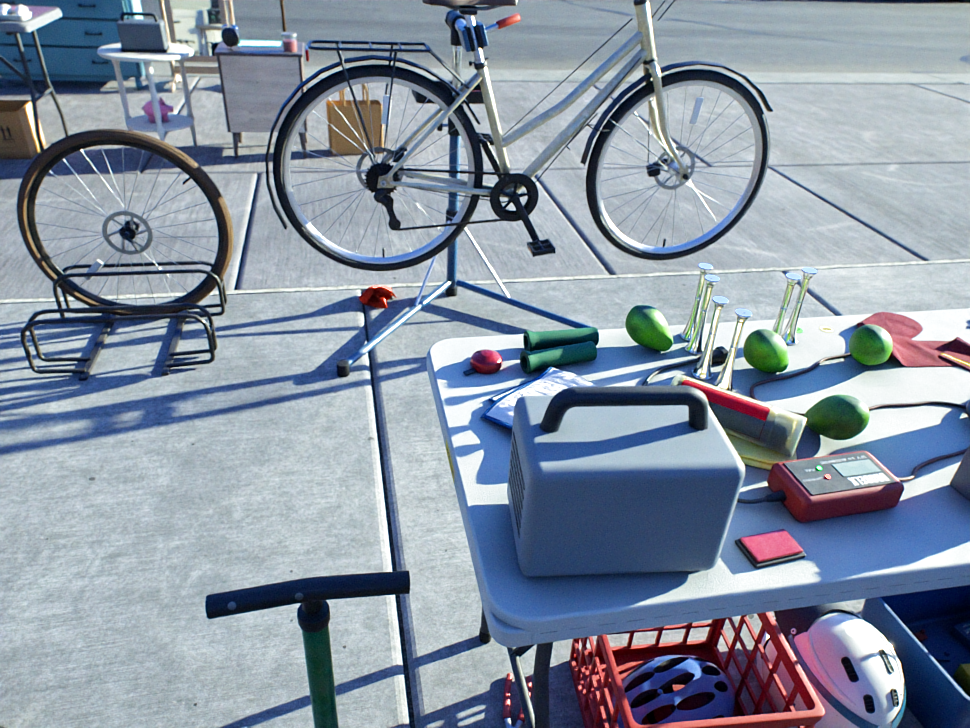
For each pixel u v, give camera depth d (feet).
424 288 10.039
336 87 7.276
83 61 18.005
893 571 2.815
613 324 9.435
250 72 13.616
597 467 2.415
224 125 16.404
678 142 17.171
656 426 2.616
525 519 2.518
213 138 15.513
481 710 4.830
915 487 3.240
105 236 8.295
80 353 8.224
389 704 4.834
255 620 5.336
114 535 5.965
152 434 7.078
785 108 20.778
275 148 7.473
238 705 4.779
